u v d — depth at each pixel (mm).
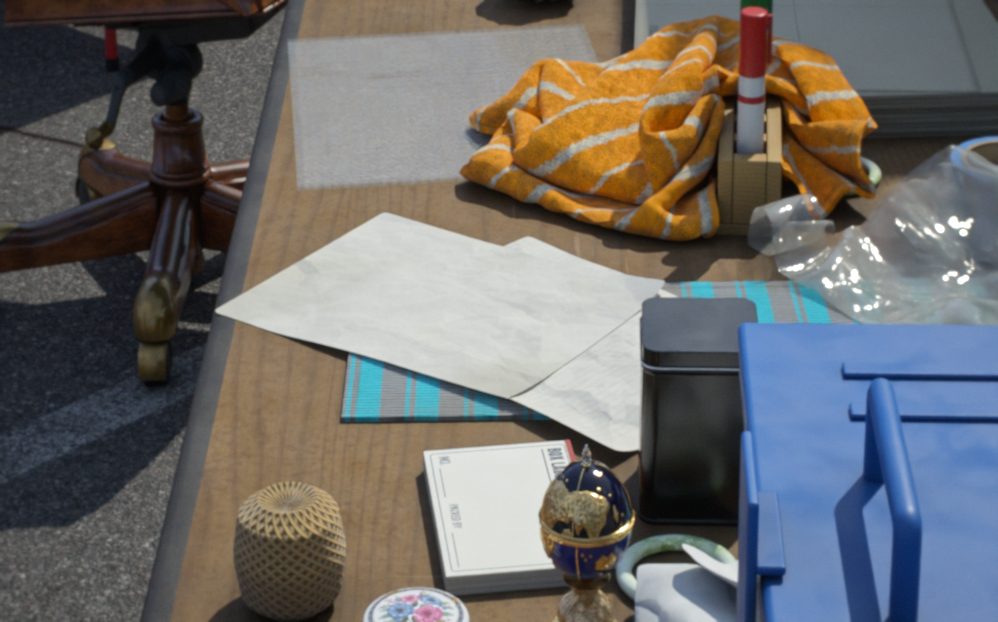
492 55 2282
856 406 1102
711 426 1480
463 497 1511
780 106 2049
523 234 1907
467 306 1779
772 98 1997
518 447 1568
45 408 3446
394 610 1342
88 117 4479
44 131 4418
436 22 2370
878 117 2072
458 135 2100
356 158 2055
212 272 3855
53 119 4472
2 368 3561
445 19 2378
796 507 1027
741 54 1871
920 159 2034
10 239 3691
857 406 1102
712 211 1879
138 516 3171
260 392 1672
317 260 1867
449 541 1464
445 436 1611
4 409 3445
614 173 1930
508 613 1416
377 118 2139
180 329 3670
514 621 1408
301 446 1602
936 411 1096
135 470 3281
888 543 1000
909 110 2072
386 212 1951
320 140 2094
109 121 3552
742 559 1000
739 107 1887
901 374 1131
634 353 1706
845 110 1975
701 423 1480
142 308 3477
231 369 1704
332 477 1564
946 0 2285
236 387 1679
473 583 1432
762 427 1092
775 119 1954
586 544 1318
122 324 3689
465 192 1985
